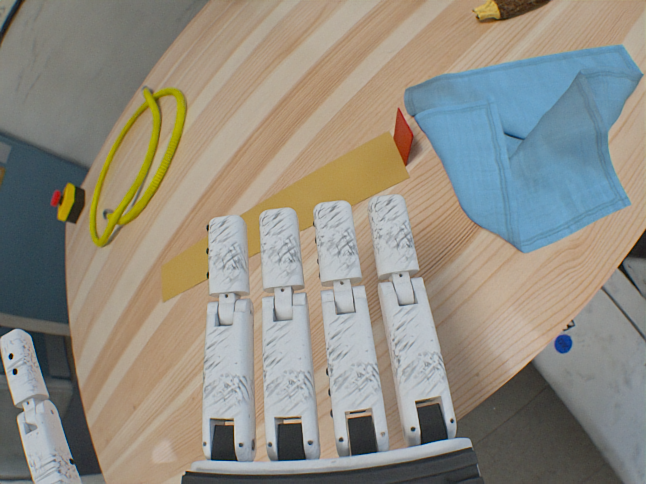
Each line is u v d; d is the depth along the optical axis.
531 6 0.198
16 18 0.604
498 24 0.219
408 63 0.258
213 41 0.486
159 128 0.484
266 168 0.314
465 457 0.061
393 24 0.279
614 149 0.156
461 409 0.174
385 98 0.261
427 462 0.062
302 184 0.282
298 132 0.304
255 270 0.287
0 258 0.973
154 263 0.386
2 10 0.540
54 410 0.079
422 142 0.233
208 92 0.429
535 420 0.645
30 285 1.148
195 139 0.407
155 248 0.393
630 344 0.327
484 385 0.171
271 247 0.110
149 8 0.921
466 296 0.192
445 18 0.249
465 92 0.219
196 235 0.348
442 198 0.215
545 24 0.196
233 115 0.373
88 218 0.604
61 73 0.872
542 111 0.186
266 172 0.312
